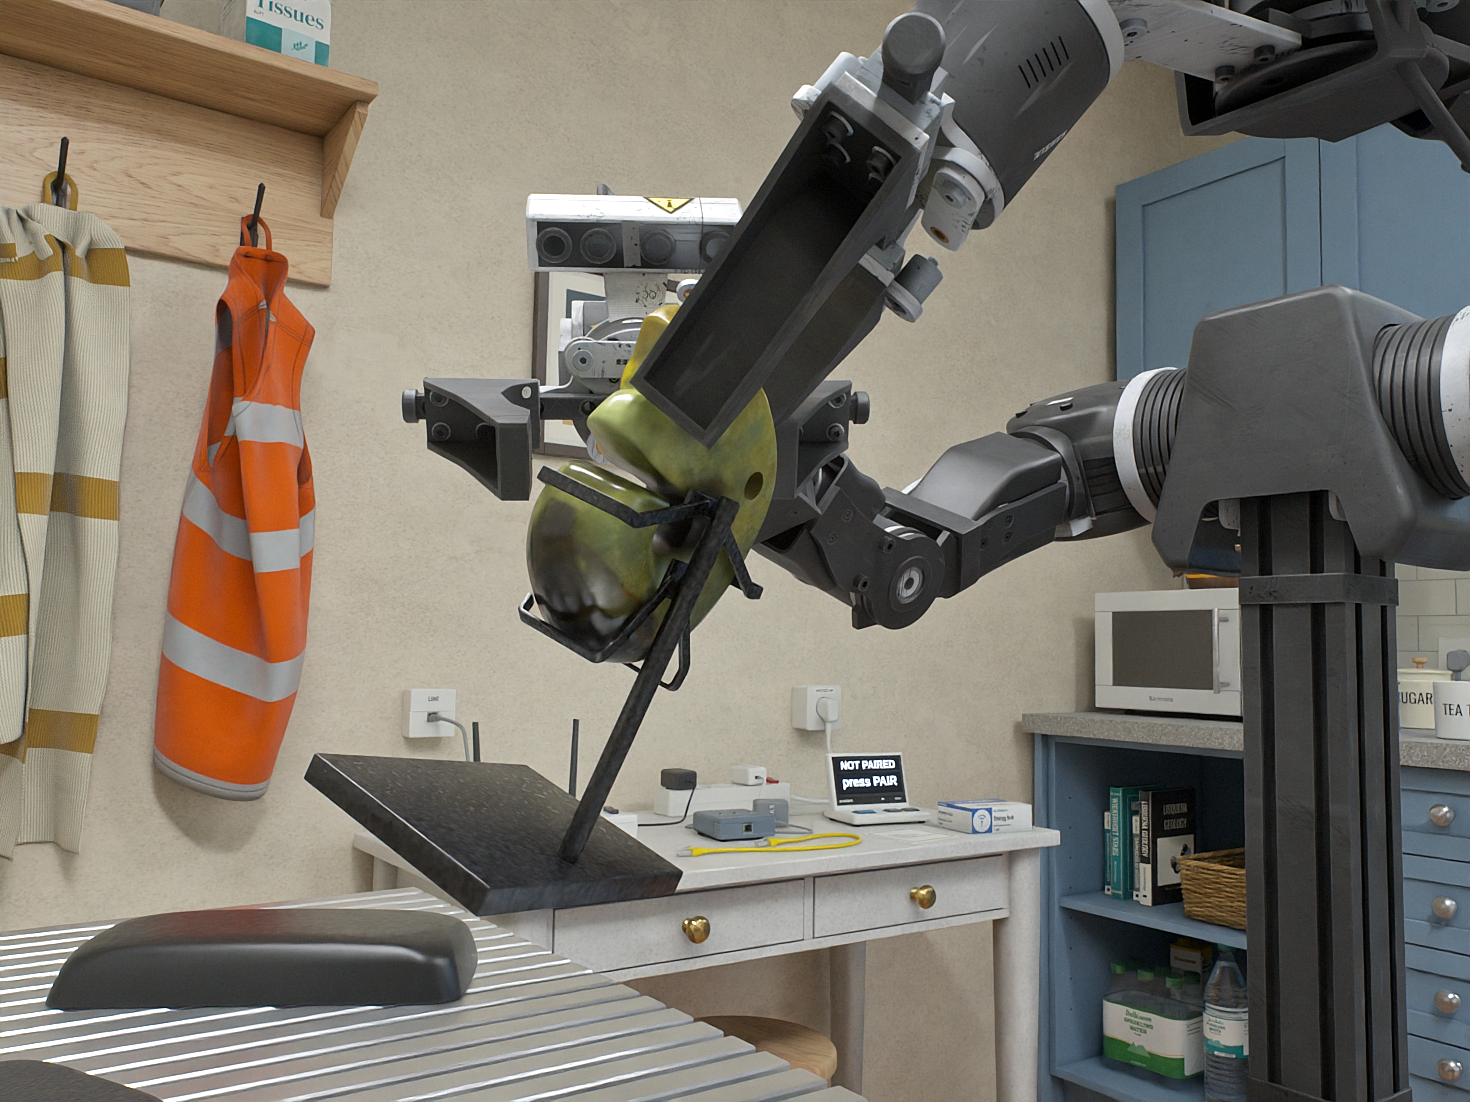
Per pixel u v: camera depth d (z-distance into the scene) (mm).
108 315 1509
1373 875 652
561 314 1970
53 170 1541
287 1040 678
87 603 1484
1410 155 2266
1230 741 2146
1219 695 2374
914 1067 2353
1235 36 335
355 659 1754
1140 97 2957
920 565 677
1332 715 650
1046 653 2646
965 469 744
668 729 2062
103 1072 623
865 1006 2288
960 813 1822
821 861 1573
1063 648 2680
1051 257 2727
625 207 489
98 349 1494
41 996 749
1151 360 2711
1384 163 2305
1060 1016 2508
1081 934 2560
